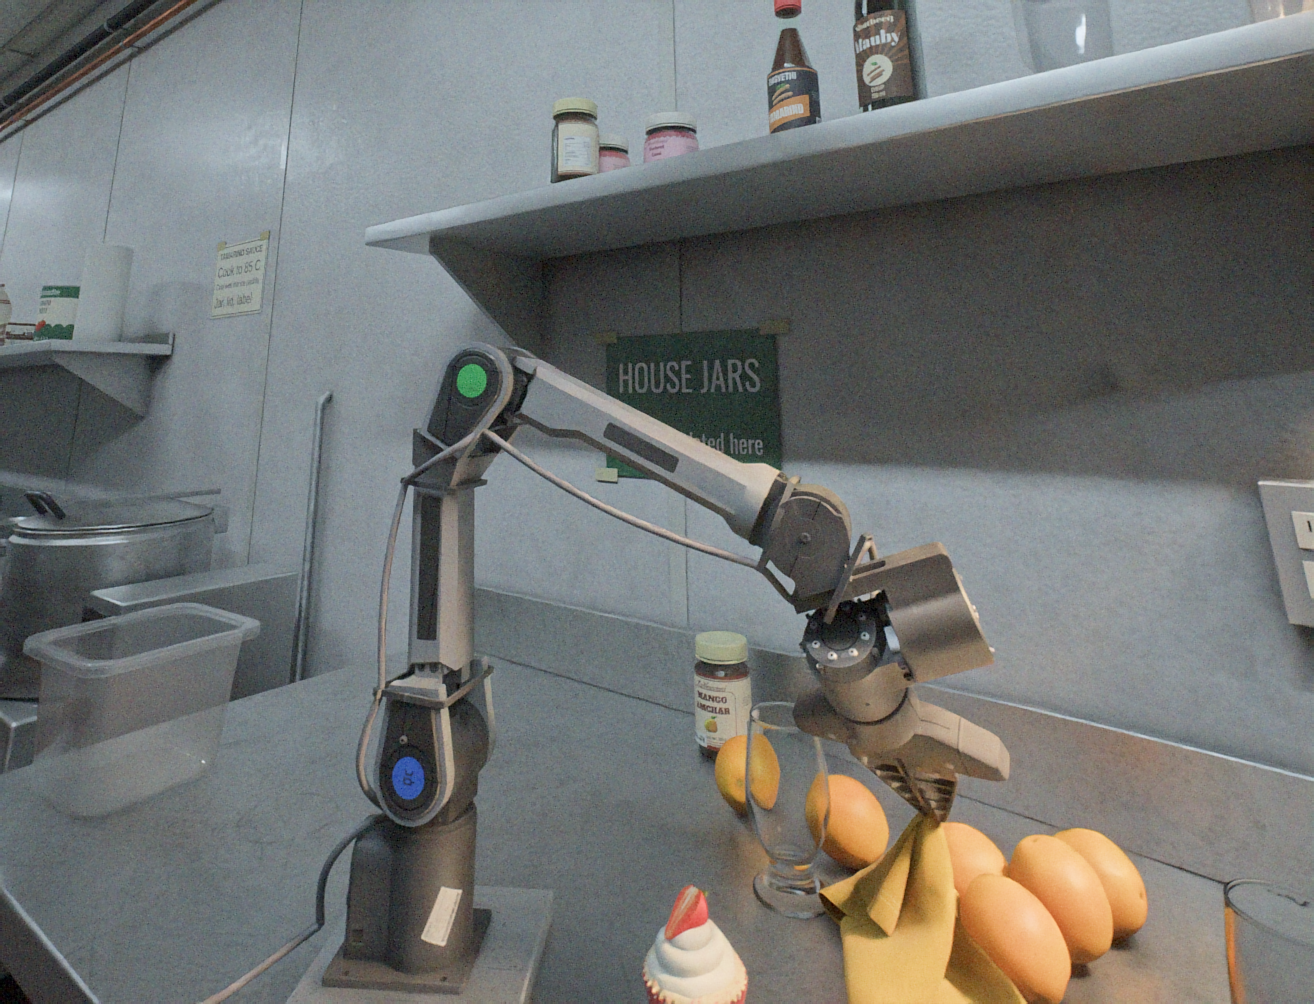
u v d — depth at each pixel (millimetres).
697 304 1195
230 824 802
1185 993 591
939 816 623
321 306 1848
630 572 1183
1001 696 858
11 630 1459
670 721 1039
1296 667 724
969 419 927
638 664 1125
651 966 542
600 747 963
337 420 1726
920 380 970
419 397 1565
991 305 935
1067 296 886
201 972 606
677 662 1087
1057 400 874
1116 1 910
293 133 2085
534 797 845
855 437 1008
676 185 922
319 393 1788
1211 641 761
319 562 1674
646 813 813
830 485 1017
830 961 609
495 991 553
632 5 1393
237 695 1449
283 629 1529
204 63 2542
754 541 572
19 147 3726
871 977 562
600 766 914
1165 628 783
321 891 598
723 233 1189
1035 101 680
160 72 2773
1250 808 715
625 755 941
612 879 705
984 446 912
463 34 1691
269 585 1521
